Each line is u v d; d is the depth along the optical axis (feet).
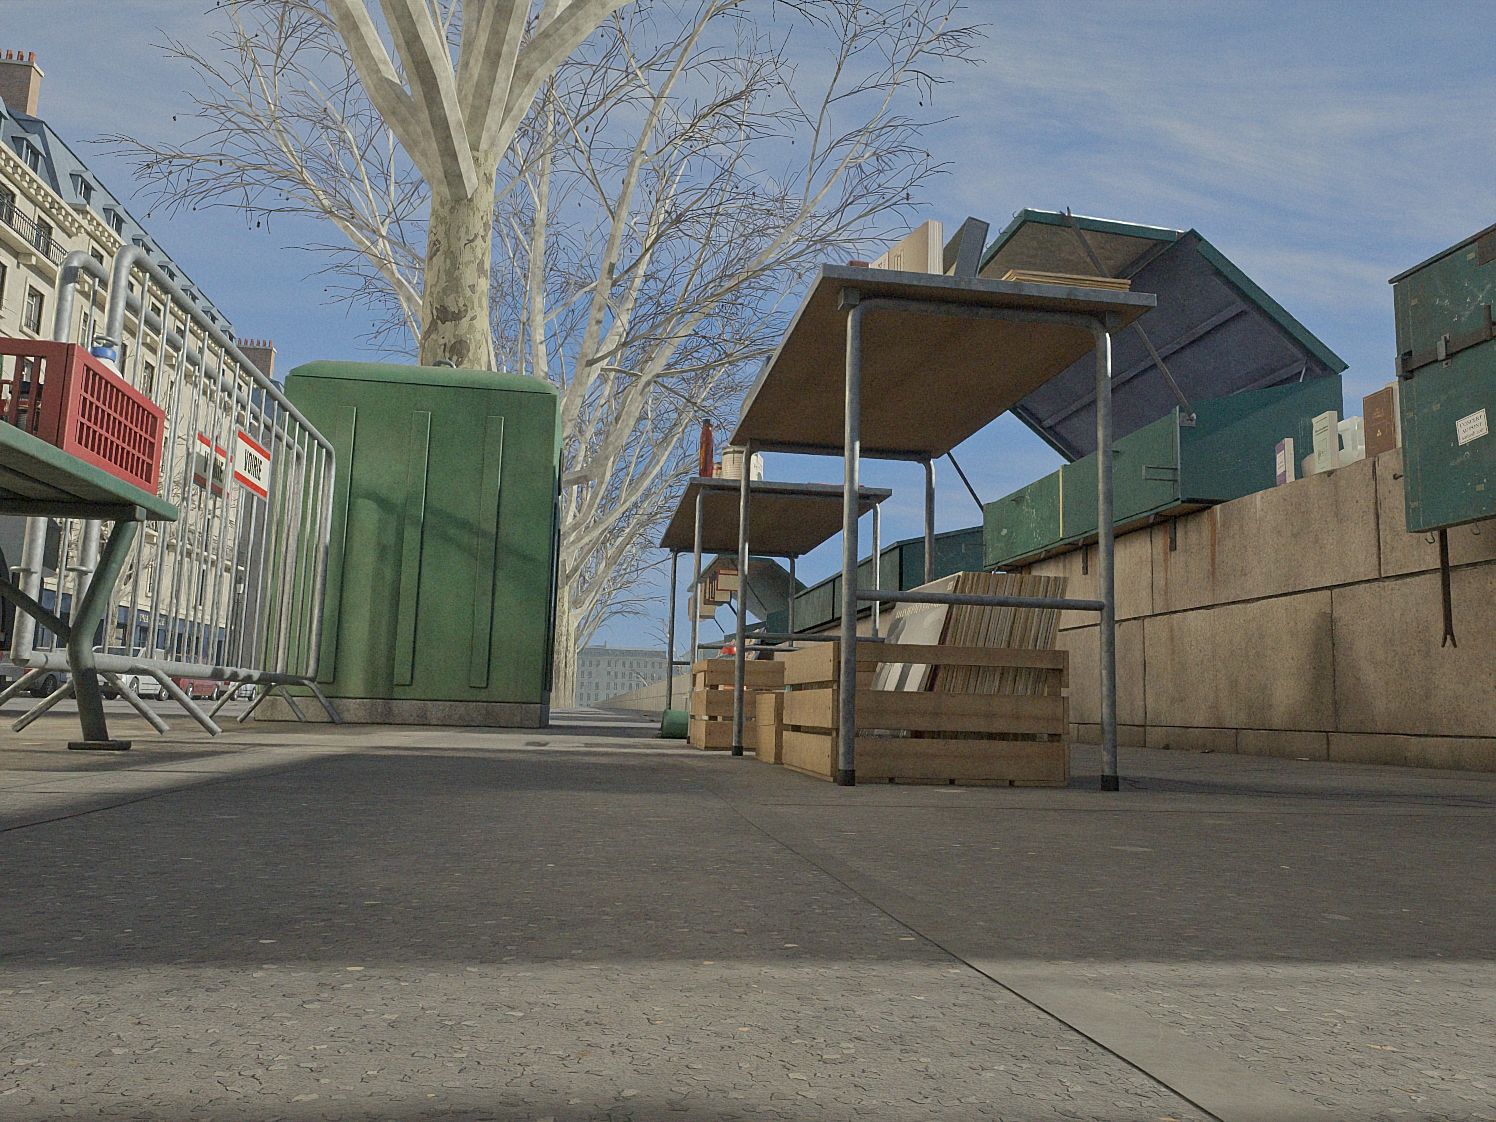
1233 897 2.013
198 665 9.388
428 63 24.926
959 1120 0.859
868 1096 0.907
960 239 7.606
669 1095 0.896
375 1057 0.969
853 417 5.036
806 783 4.904
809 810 3.551
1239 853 2.708
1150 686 14.137
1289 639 11.387
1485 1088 0.974
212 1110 0.834
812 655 5.559
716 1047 1.027
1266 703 11.718
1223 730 12.415
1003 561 18.422
